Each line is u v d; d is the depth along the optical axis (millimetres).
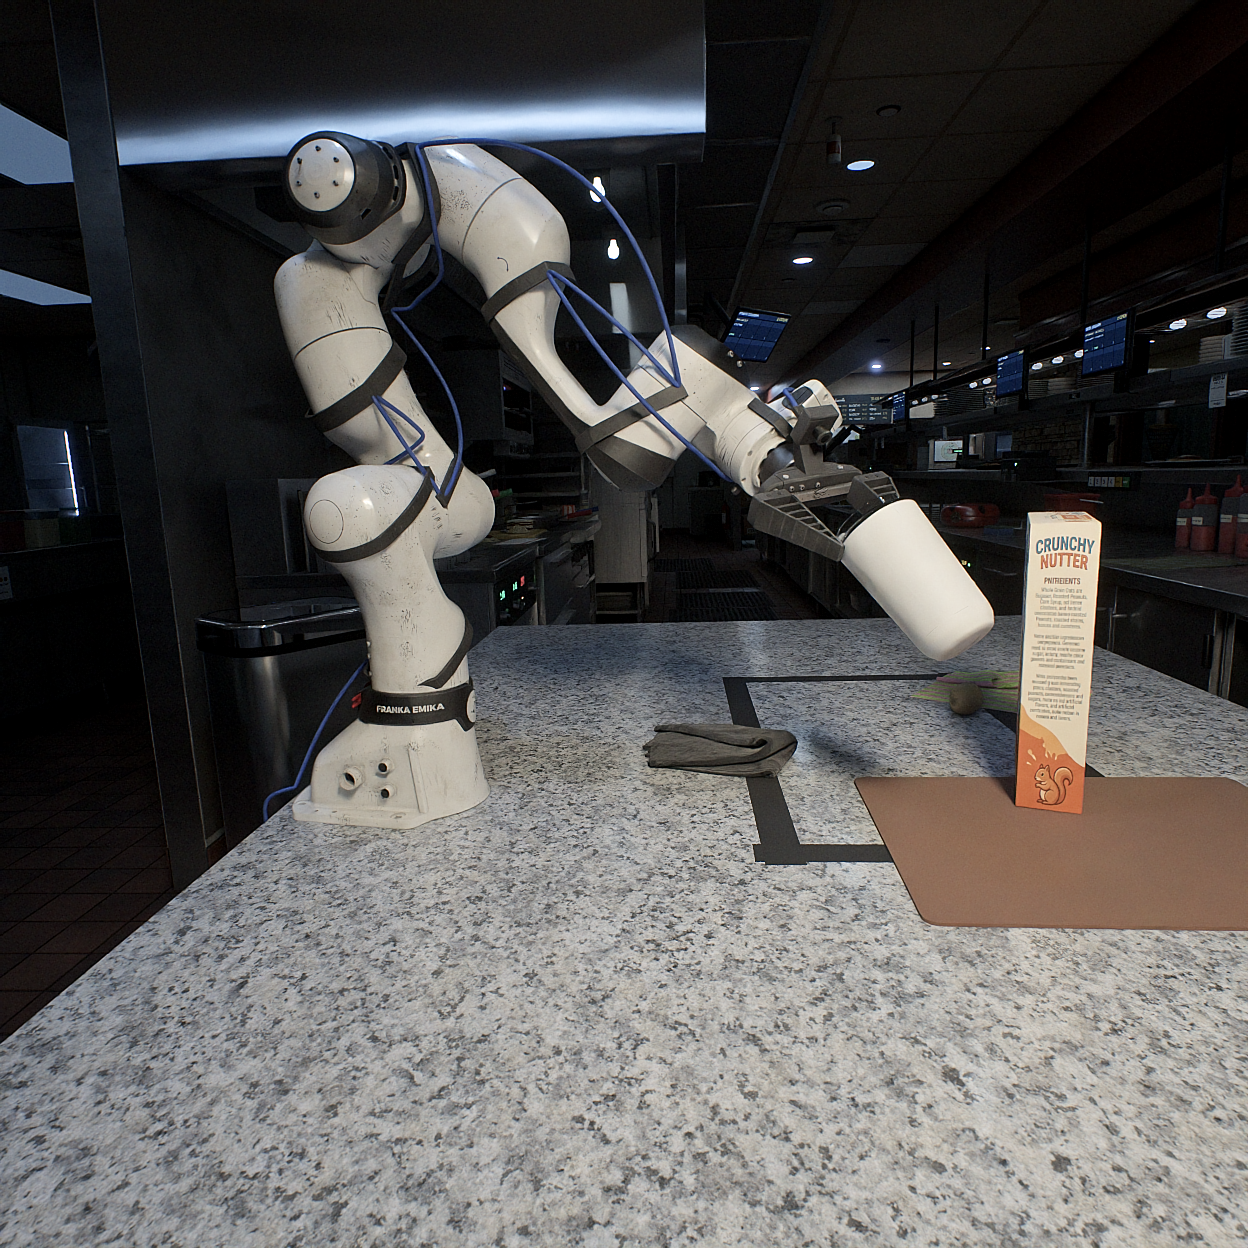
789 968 625
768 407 857
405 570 865
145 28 2066
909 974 613
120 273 2174
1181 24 2793
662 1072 521
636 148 2122
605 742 1170
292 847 863
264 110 2085
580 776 1040
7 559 3921
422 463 924
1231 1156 445
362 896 756
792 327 8582
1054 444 8049
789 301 7248
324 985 623
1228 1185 427
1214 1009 563
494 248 847
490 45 2031
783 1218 417
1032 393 4734
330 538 819
